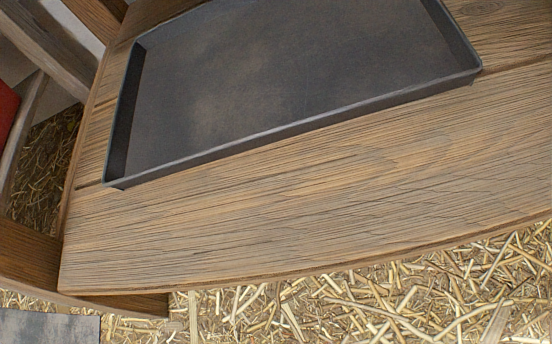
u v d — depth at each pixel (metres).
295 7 0.414
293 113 0.335
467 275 0.410
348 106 0.283
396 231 0.250
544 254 0.373
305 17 0.397
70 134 0.950
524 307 0.355
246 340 0.485
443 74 0.291
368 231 0.259
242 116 0.359
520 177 0.227
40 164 0.956
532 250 0.384
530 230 0.397
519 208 0.218
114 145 0.395
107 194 0.394
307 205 0.290
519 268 0.382
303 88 0.345
